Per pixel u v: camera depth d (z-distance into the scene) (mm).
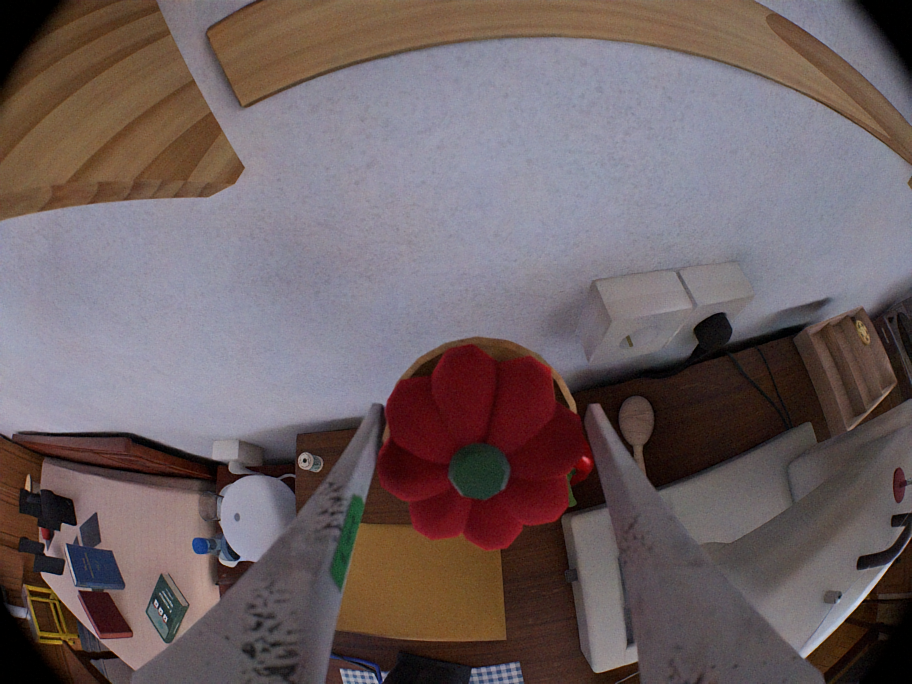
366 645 286
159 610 420
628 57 96
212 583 535
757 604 76
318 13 64
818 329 319
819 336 323
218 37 58
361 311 241
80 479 653
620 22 73
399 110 117
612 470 76
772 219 184
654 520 58
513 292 246
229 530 403
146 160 62
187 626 429
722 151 136
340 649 282
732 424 359
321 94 103
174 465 564
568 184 162
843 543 69
